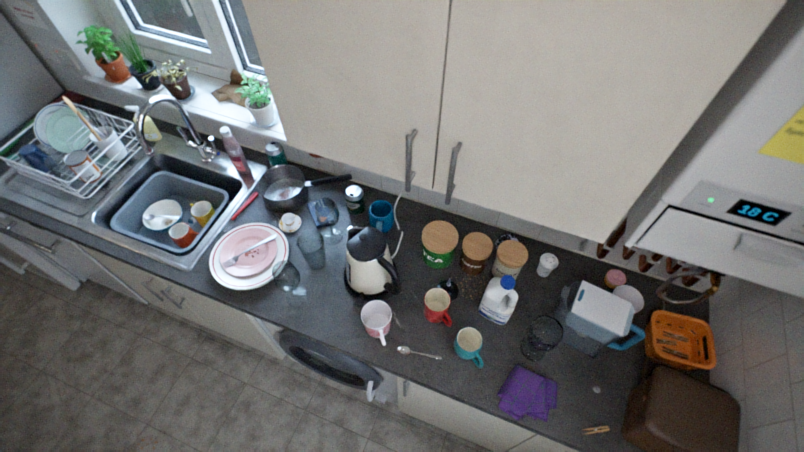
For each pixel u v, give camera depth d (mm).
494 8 599
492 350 1286
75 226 1529
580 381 1236
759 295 1144
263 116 1577
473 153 837
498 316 1283
